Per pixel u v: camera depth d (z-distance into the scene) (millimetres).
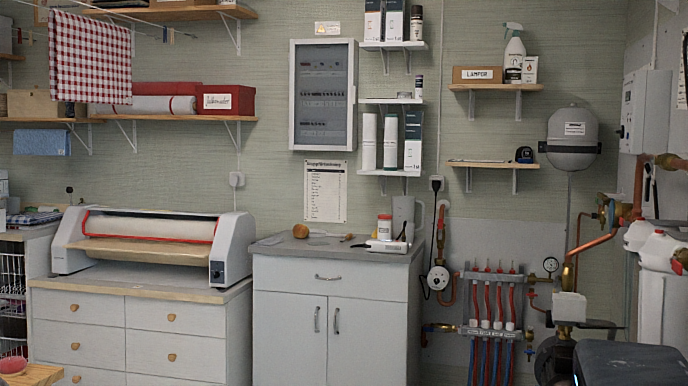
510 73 2659
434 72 2843
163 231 2800
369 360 2584
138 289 2623
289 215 3075
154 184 3243
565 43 2695
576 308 2037
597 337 2768
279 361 2684
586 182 2723
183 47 3136
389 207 2948
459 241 2868
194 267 2910
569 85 2706
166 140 3204
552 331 2800
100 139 3299
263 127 3068
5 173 3355
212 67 3107
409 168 2785
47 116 3096
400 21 2745
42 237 2841
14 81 3398
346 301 2586
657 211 1815
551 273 2780
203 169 3167
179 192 3212
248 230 2814
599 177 2709
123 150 3271
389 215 2762
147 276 2814
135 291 2625
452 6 2798
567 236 2647
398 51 2874
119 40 2805
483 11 2767
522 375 2863
